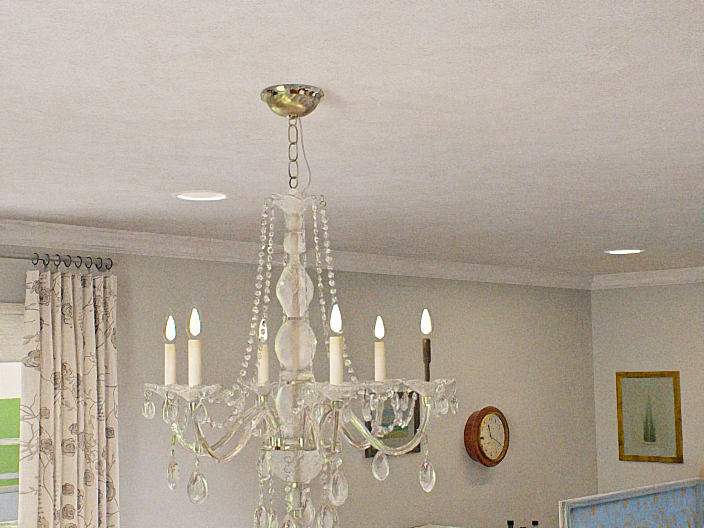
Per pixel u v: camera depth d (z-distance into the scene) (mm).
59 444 3835
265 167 2950
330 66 1980
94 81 2055
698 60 1982
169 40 1809
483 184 3283
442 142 2663
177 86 2101
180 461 4382
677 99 2271
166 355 2153
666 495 5122
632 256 5532
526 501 6081
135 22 1714
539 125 2494
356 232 4377
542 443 6239
